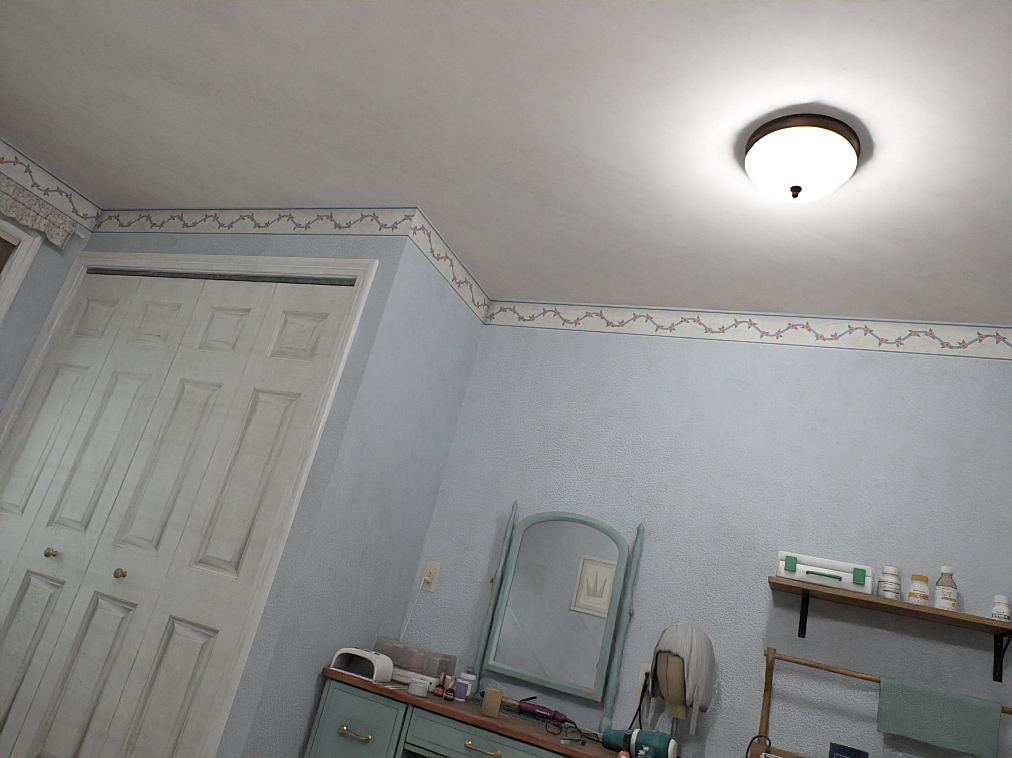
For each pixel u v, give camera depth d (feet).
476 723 6.884
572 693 7.932
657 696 7.468
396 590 8.980
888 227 6.895
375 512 8.397
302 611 7.357
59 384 9.802
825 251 7.510
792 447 8.310
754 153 6.087
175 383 8.998
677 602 8.117
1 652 8.361
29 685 8.007
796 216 7.075
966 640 7.041
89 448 9.135
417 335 8.875
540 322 10.170
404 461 8.871
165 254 9.877
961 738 6.502
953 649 7.050
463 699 7.798
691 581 8.149
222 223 9.780
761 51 5.331
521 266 9.452
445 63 6.242
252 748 6.870
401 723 7.190
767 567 7.923
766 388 8.676
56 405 9.658
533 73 6.102
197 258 9.608
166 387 9.028
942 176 6.090
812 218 7.044
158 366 9.226
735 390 8.803
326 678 7.832
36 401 9.827
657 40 5.464
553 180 7.480
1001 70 4.999
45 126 8.977
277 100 7.321
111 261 10.287
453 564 9.253
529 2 5.416
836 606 7.545
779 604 7.743
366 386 8.005
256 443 8.174
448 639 8.900
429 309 9.077
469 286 9.987
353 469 7.928
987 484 7.477
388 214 8.727
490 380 10.102
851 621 7.446
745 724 7.434
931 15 4.738
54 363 10.001
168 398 8.941
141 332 9.606
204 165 8.942
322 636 7.699
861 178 6.349
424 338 9.032
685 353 9.217
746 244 7.735
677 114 6.150
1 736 7.877
